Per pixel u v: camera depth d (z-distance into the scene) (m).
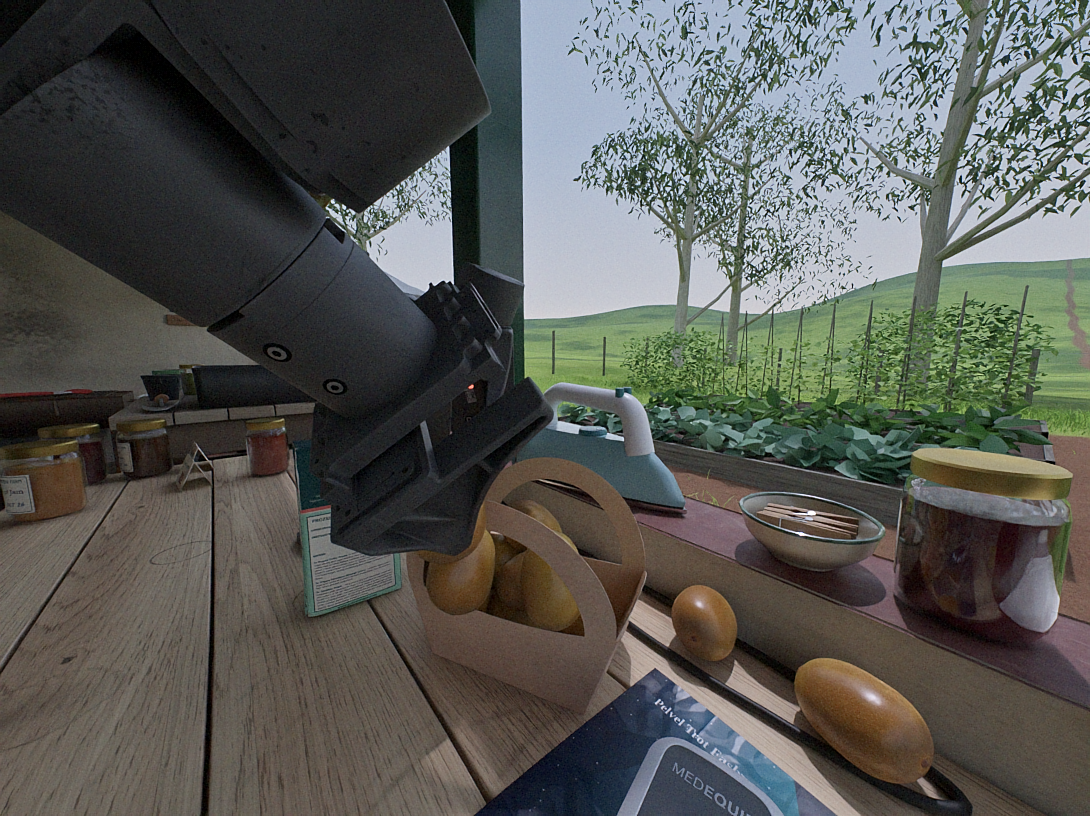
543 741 0.269
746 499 0.406
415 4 0.086
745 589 0.363
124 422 0.830
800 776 0.251
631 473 0.497
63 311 2.848
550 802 0.233
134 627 0.390
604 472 0.518
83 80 0.087
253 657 0.346
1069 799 0.238
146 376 1.310
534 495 0.601
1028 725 0.246
